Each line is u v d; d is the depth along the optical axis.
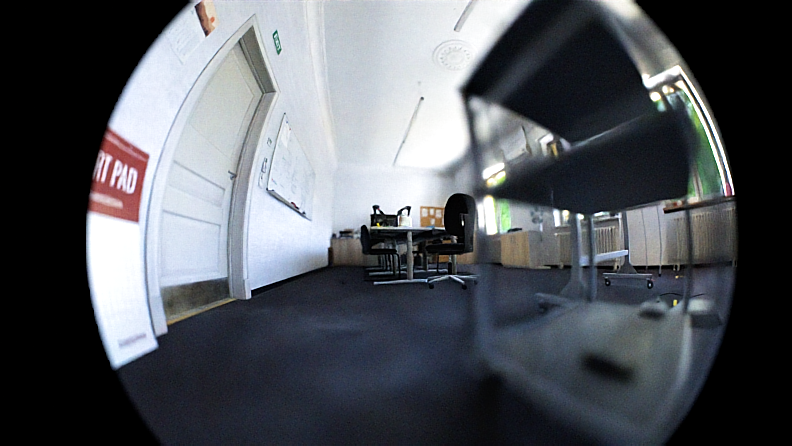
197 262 0.783
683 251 0.763
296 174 2.477
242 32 0.427
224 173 1.039
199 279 0.785
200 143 0.673
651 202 0.274
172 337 0.323
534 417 0.263
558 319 0.459
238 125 1.072
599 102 0.319
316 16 1.214
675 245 0.912
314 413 0.307
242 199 1.234
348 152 5.608
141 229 0.247
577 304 0.531
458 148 5.558
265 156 1.501
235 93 0.861
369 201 6.710
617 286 1.118
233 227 1.200
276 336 0.697
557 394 0.175
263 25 0.582
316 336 0.774
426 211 7.213
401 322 1.031
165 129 0.275
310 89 2.353
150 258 0.302
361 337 0.812
